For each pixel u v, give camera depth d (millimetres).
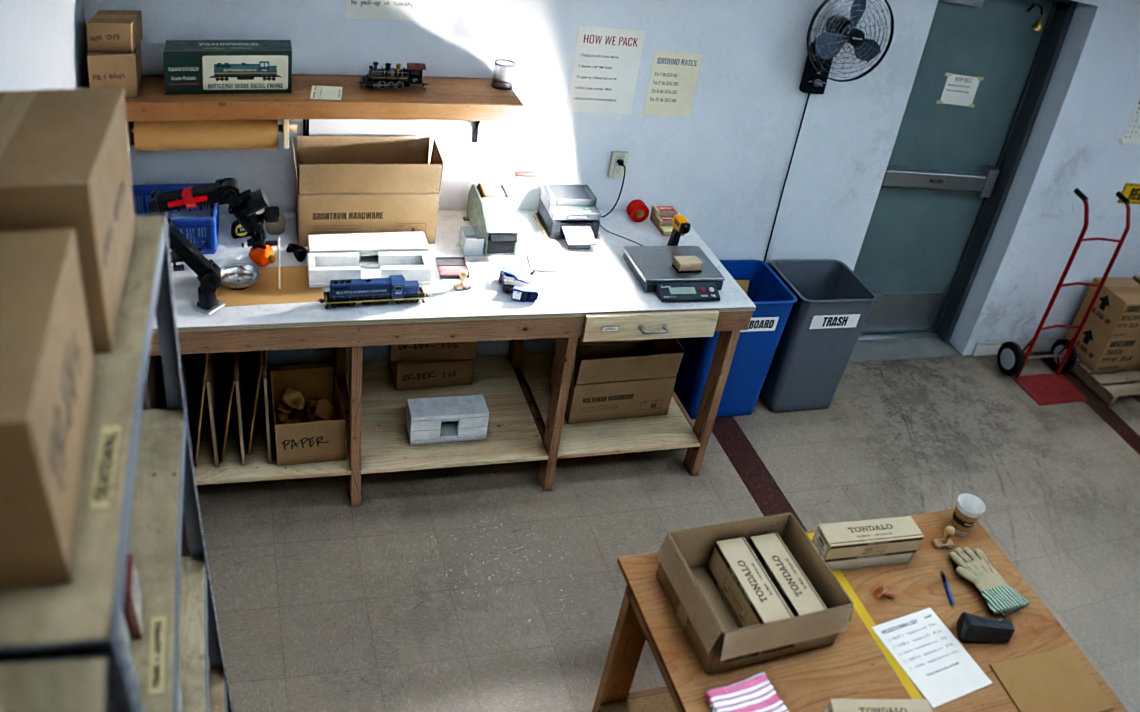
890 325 5325
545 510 3739
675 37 3646
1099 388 5144
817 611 2195
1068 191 4781
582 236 3673
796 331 4247
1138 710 3220
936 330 5443
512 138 3705
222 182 2774
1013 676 2287
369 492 3668
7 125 1199
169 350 1730
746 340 4173
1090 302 4995
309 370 3637
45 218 1095
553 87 3627
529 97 3622
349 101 3122
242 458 3383
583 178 3904
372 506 3606
